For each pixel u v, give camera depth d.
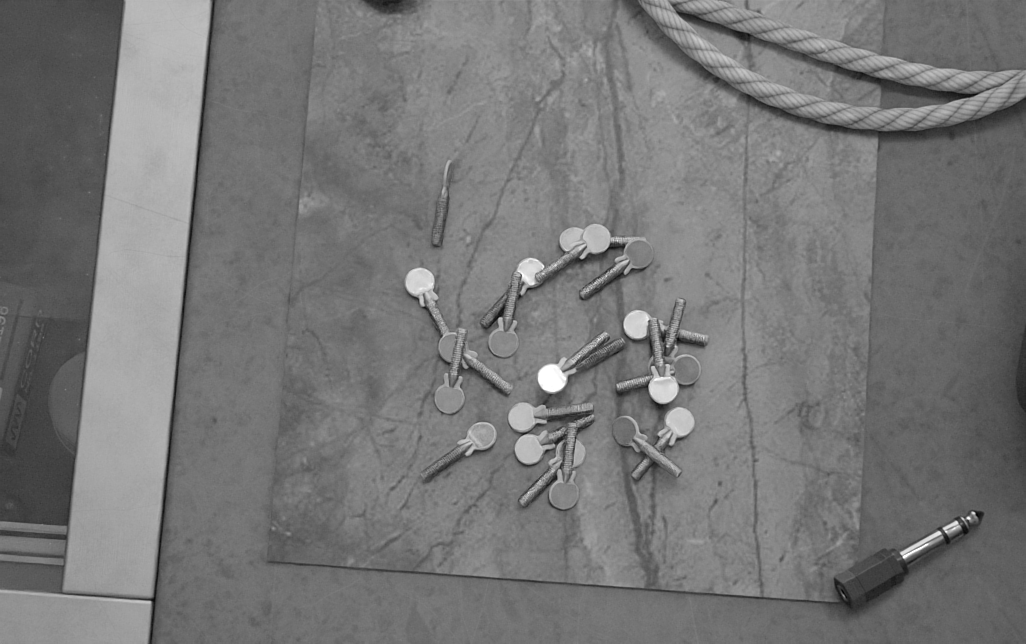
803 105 0.898
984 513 0.880
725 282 0.893
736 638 0.871
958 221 0.899
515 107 0.904
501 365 0.887
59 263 1.322
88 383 0.885
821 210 0.898
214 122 0.903
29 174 1.331
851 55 0.900
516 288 0.883
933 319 0.892
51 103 1.338
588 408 0.877
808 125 0.904
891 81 0.908
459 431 0.882
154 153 0.901
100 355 0.887
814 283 0.893
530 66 0.907
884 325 0.892
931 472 0.882
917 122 0.897
